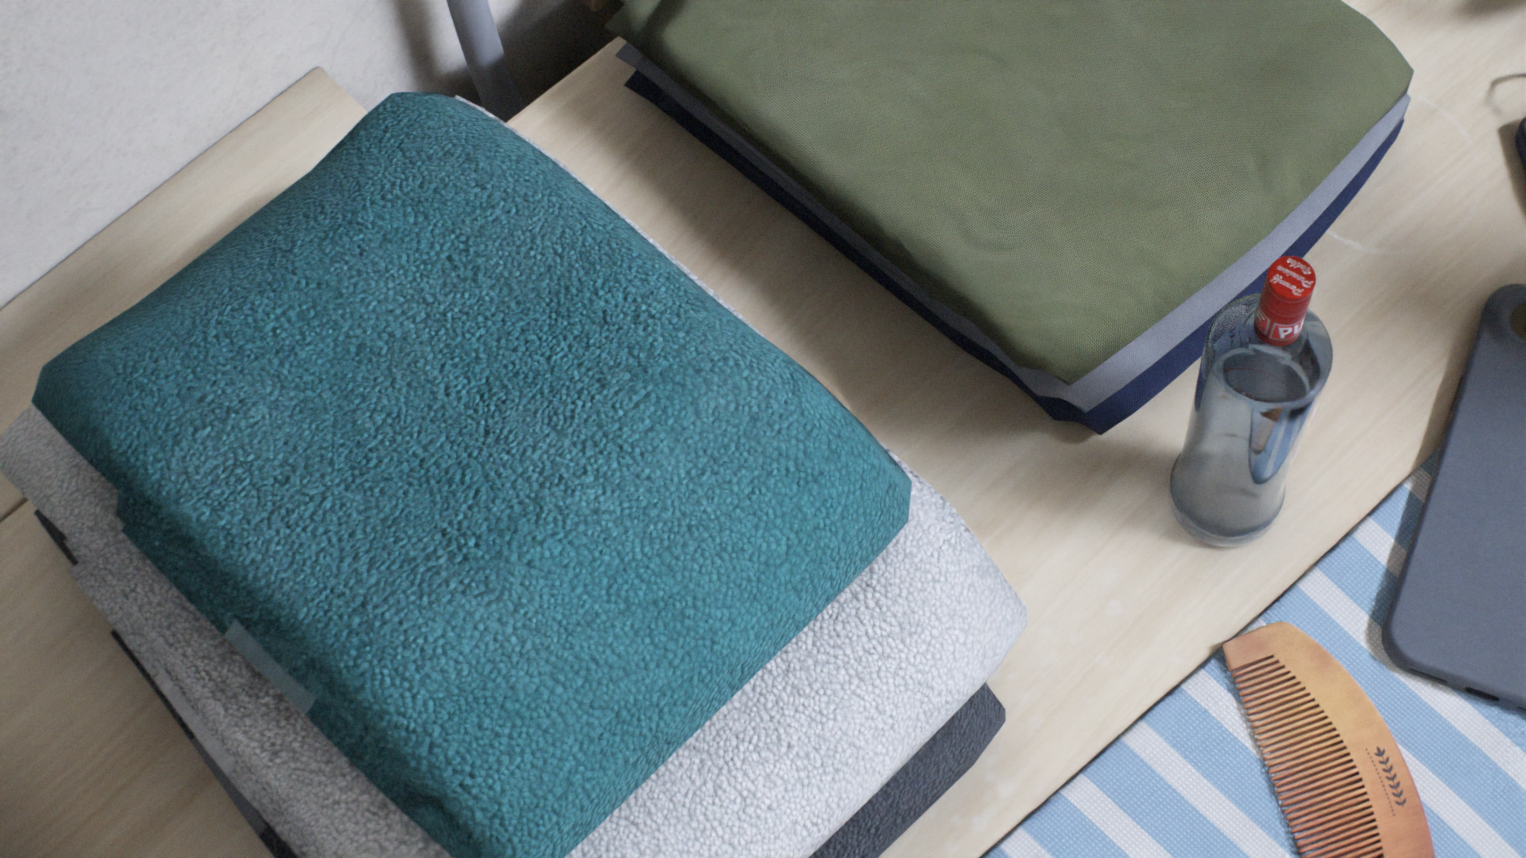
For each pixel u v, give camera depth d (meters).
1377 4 0.908
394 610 0.615
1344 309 0.848
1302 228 0.820
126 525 0.687
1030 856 0.761
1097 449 0.827
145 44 0.836
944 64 0.842
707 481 0.635
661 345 0.655
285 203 0.728
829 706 0.676
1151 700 0.785
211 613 0.667
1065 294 0.779
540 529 0.624
